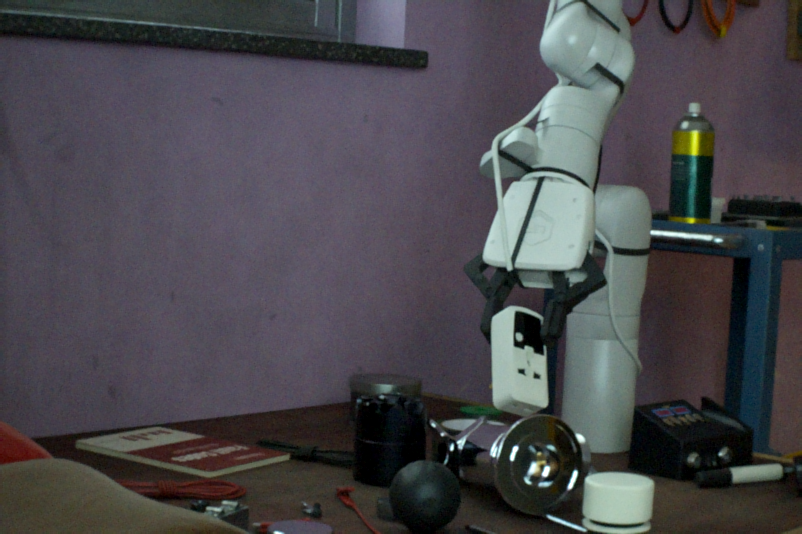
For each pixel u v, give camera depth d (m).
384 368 2.293
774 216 2.639
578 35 1.632
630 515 0.688
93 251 1.895
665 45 2.765
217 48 1.986
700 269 2.905
